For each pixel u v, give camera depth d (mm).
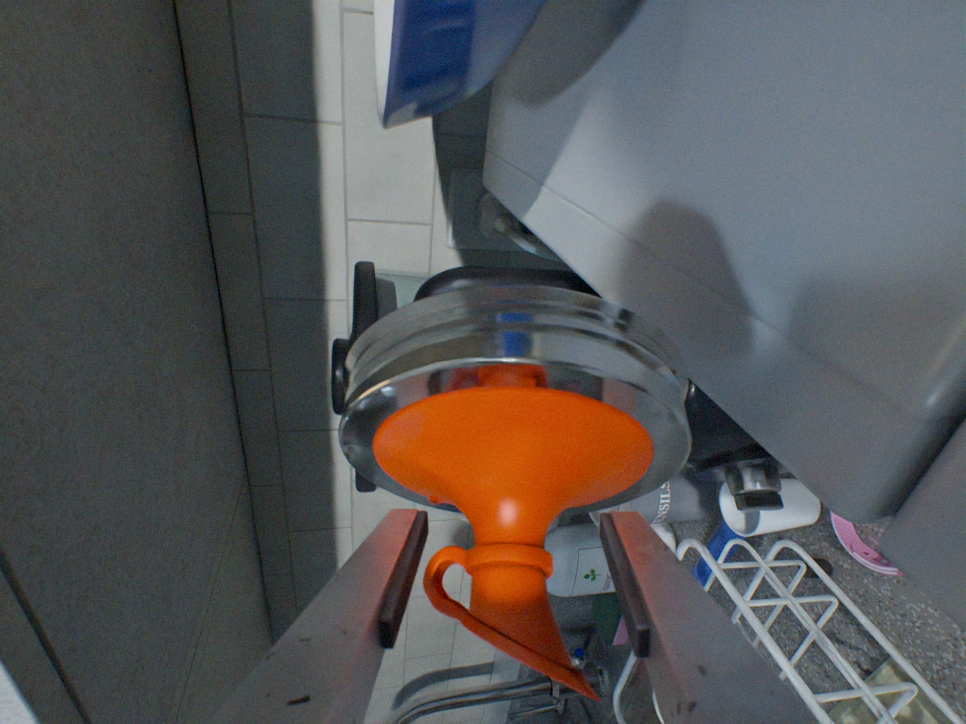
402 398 87
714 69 120
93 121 234
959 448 73
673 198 136
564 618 757
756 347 107
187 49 352
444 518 639
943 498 75
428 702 691
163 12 319
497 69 145
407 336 89
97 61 238
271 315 461
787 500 385
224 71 363
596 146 180
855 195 86
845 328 88
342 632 69
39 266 194
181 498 345
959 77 71
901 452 81
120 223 260
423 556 668
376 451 103
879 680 349
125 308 265
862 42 84
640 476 106
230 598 471
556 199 217
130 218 271
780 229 101
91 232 232
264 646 631
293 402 512
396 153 413
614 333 86
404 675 802
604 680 733
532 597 85
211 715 409
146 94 293
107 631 244
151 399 297
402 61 116
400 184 426
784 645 429
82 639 222
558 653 79
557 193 216
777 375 102
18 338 182
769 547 444
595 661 756
